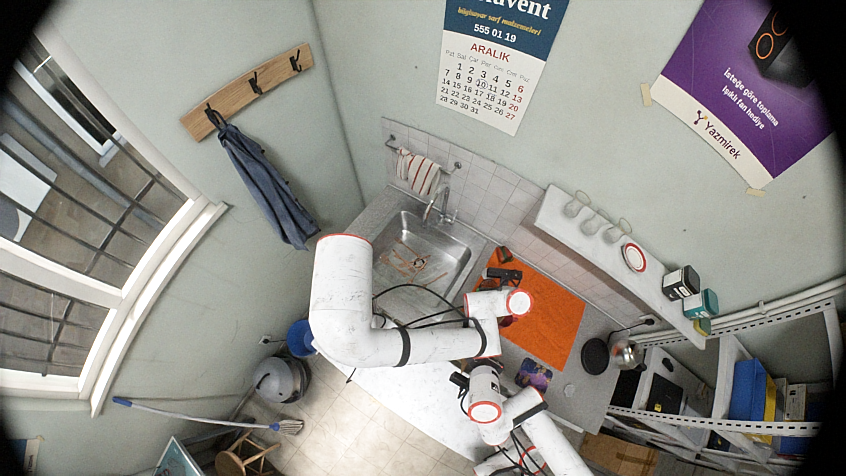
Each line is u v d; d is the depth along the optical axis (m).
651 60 0.220
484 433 0.450
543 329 0.931
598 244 0.567
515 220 0.908
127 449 0.455
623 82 0.299
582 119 0.438
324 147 1.049
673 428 0.580
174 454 0.623
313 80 0.745
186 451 0.663
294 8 0.461
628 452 0.886
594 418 0.736
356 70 0.709
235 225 0.824
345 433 1.450
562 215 0.607
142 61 0.224
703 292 0.393
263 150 0.689
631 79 0.281
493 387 0.465
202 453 1.086
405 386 0.829
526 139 0.598
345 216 1.593
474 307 0.570
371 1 0.435
